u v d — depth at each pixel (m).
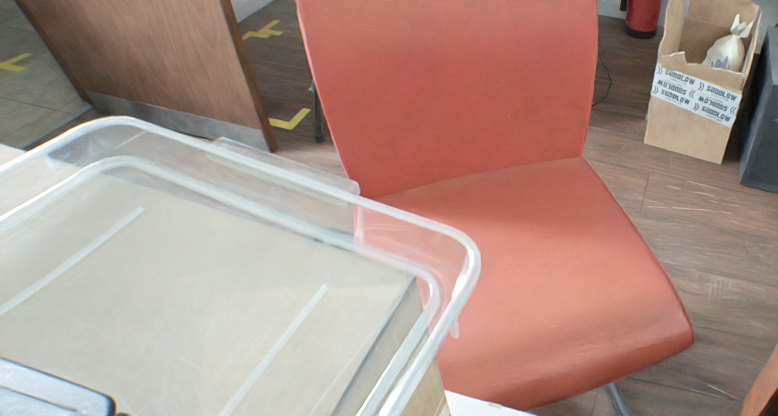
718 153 1.907
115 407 0.165
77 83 1.775
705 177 1.873
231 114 1.647
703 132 1.873
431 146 1.000
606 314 0.838
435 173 1.033
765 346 1.389
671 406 1.243
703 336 1.397
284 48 2.257
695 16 2.071
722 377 1.311
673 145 1.946
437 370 0.345
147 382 0.218
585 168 1.126
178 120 1.727
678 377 1.302
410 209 0.984
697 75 1.740
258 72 2.101
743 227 1.710
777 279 1.563
